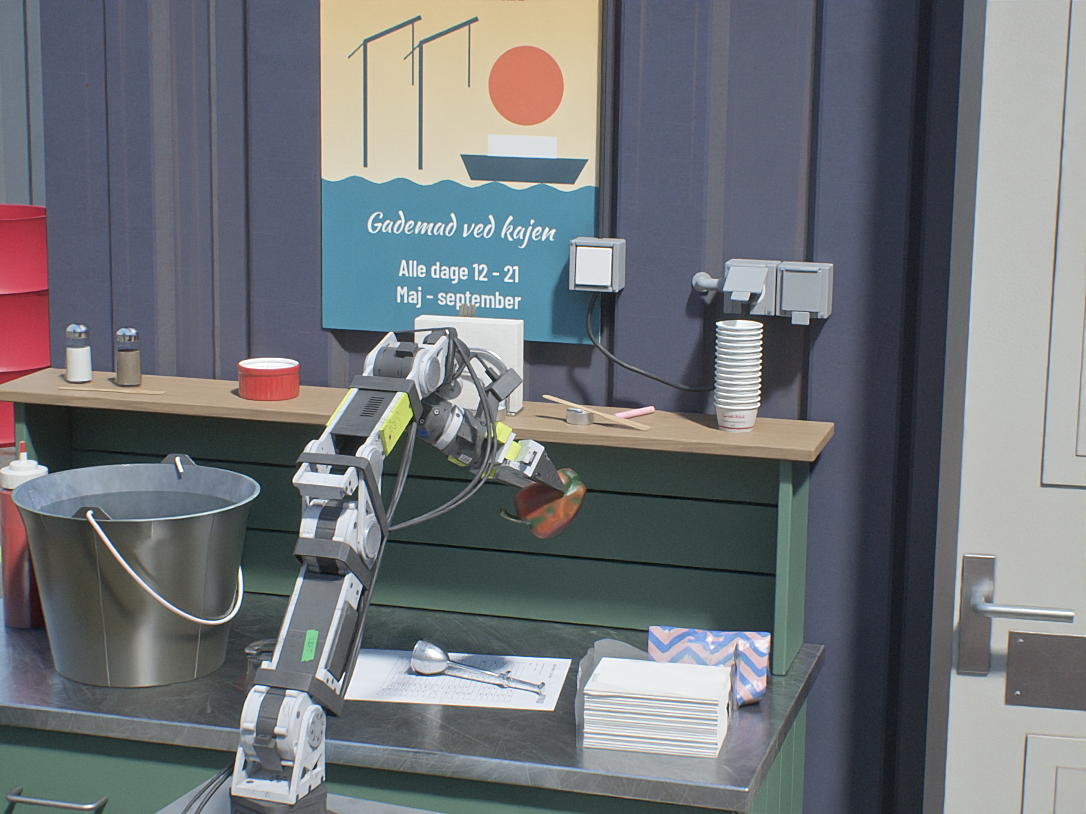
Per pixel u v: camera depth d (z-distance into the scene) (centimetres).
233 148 322.2
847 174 296.3
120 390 315.2
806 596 308.8
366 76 312.3
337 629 243.8
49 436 325.0
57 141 327.4
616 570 311.1
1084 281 277.2
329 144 315.7
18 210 878.6
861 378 300.9
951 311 281.3
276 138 318.1
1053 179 275.9
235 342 327.9
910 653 308.0
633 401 310.5
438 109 310.2
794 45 296.9
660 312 307.1
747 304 295.9
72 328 319.0
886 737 309.7
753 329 290.7
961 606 288.5
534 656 299.8
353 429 251.4
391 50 310.5
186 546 280.1
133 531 276.3
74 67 324.5
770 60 298.2
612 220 308.0
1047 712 289.0
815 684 310.8
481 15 306.0
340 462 245.7
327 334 321.6
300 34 314.2
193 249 327.0
